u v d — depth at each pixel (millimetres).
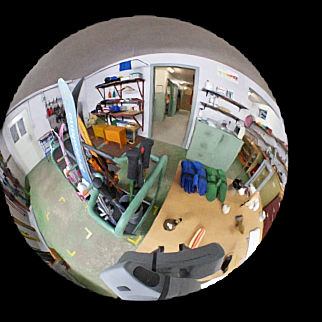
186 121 4170
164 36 324
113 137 2009
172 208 413
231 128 1240
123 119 2575
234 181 397
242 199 349
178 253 93
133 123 2362
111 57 1024
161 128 3132
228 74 571
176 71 2093
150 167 1682
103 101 2085
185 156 1945
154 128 3105
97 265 377
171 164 1747
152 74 1402
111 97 2253
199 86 1147
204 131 1335
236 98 800
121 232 179
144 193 249
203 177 473
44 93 974
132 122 2356
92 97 2549
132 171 260
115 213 897
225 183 406
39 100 936
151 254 106
